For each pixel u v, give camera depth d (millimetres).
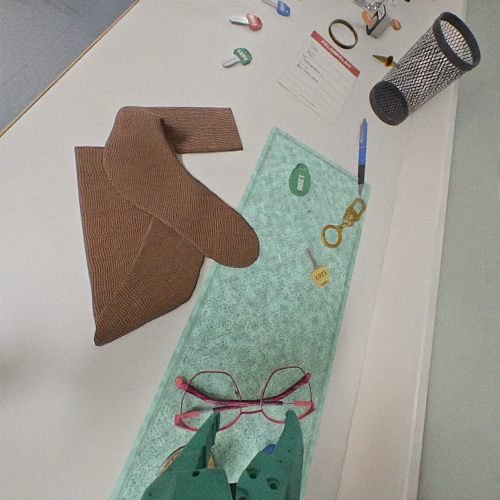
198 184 197
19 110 926
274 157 233
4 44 955
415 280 212
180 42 227
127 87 198
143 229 176
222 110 224
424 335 183
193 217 187
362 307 239
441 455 150
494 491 124
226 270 192
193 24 237
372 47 344
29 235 154
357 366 223
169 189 188
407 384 177
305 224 230
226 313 185
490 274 170
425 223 230
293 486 89
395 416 175
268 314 197
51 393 142
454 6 369
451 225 217
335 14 328
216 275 188
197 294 184
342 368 216
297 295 211
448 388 163
